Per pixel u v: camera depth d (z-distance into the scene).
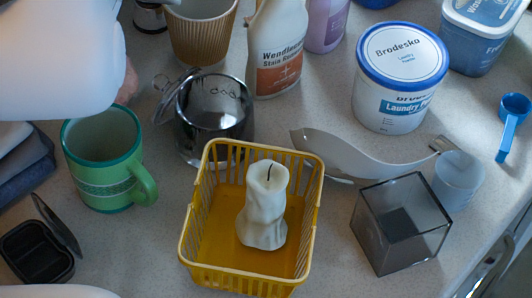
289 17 0.910
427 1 1.149
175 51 1.013
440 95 1.027
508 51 1.089
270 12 0.895
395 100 0.917
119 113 0.848
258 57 0.939
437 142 0.967
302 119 0.987
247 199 0.787
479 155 0.965
